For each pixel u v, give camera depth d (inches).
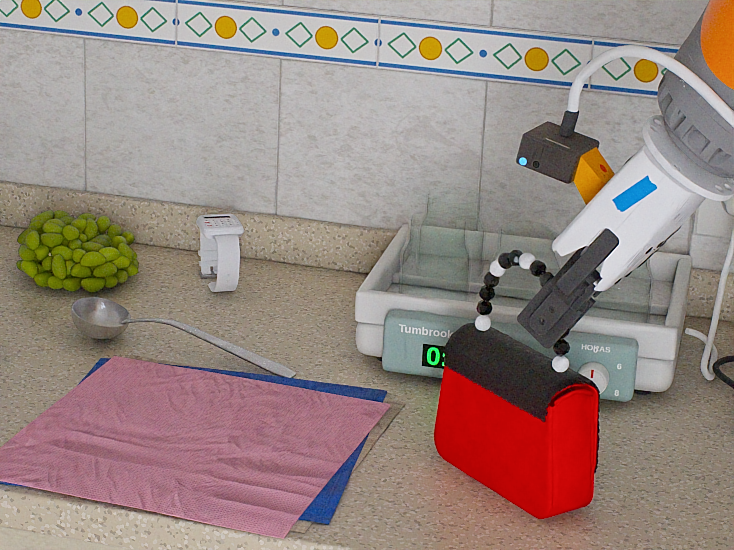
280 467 54.65
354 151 70.30
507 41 67.40
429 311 61.44
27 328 64.39
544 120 68.04
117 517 51.96
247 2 69.59
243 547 51.23
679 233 68.10
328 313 67.06
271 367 61.42
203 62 70.72
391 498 53.41
